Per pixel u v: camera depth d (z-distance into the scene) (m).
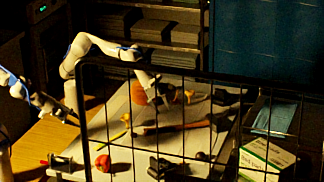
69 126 3.262
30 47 4.299
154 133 2.922
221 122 3.003
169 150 2.777
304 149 2.821
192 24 5.076
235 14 4.211
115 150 2.790
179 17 5.089
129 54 2.712
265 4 4.111
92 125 3.009
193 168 2.639
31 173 2.856
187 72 1.587
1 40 4.003
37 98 2.531
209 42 4.426
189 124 2.935
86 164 1.877
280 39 4.186
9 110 4.210
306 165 2.580
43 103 2.543
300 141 2.819
